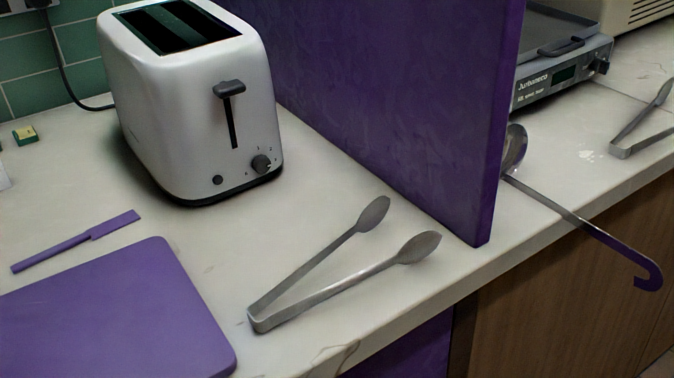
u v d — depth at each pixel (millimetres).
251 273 633
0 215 733
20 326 565
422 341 699
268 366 534
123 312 575
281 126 889
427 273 624
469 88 560
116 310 578
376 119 718
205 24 760
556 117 881
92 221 717
